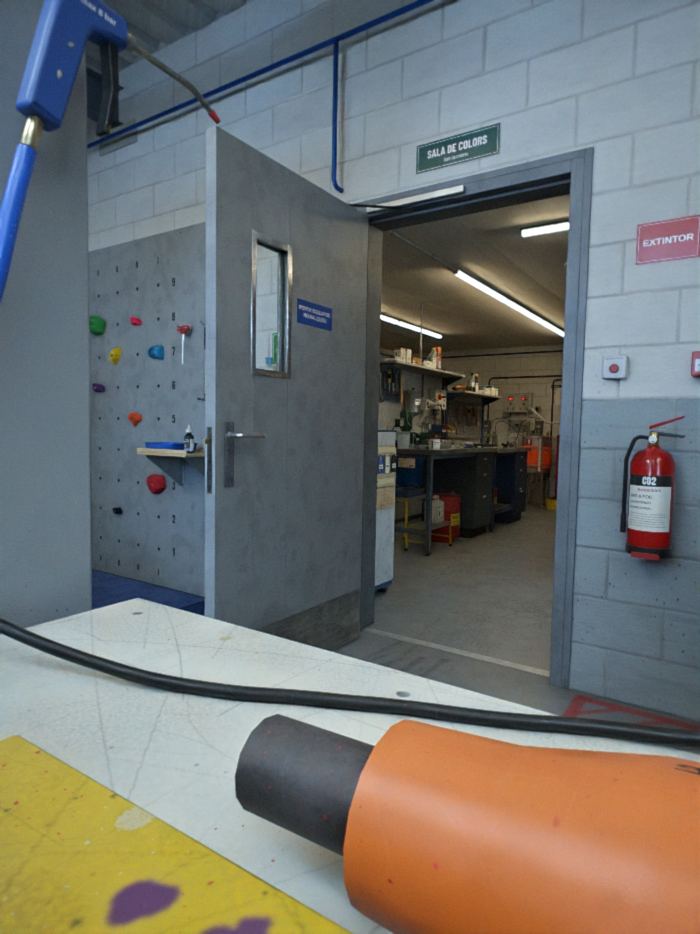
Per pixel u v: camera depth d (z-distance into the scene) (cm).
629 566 227.8
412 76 270.1
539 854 14.1
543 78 237.9
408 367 538.6
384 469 367.1
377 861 16.3
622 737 30.8
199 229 327.8
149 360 356.8
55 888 14.2
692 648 217.1
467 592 384.5
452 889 15.0
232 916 13.5
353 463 283.6
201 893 14.1
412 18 268.8
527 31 240.6
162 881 14.5
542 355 870.9
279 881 21.0
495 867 14.5
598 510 233.2
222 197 204.8
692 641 217.0
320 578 265.7
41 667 38.9
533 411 818.8
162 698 34.8
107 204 400.5
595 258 229.9
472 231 379.7
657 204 217.2
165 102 363.7
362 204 271.1
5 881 14.4
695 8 208.2
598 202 228.4
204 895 14.1
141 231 381.9
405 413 530.2
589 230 229.7
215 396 206.8
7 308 47.8
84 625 47.1
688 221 211.7
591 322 231.7
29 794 17.8
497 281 504.6
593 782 15.1
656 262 218.2
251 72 323.9
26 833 16.1
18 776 18.6
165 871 14.8
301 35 303.9
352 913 19.7
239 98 329.6
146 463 362.7
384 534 373.5
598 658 235.7
